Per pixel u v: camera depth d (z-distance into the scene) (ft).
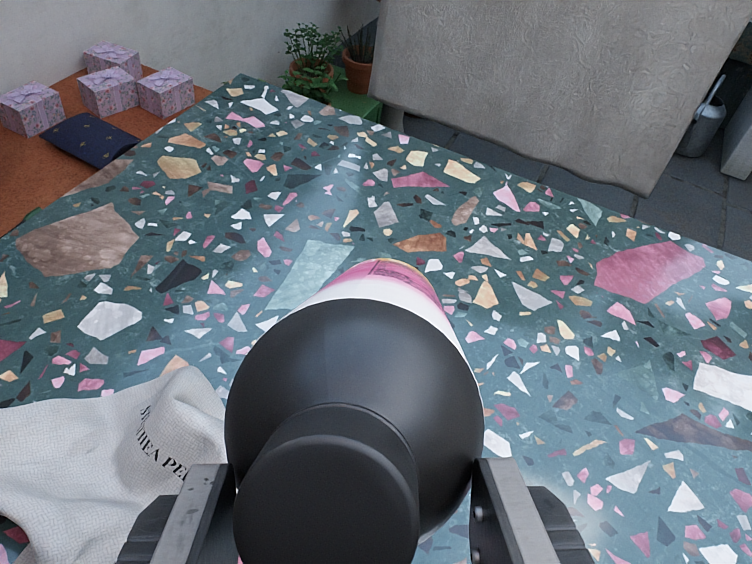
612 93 4.324
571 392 2.181
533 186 3.022
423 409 0.341
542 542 0.291
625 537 1.835
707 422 2.168
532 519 0.306
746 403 2.251
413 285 0.597
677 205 8.370
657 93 4.236
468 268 2.555
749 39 8.771
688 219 8.179
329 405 0.308
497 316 2.388
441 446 0.343
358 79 6.373
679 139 4.341
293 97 3.302
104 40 4.009
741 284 2.714
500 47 4.470
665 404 2.199
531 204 2.918
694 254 2.817
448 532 1.775
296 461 0.263
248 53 5.636
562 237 2.777
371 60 6.402
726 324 2.525
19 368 1.960
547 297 2.497
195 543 0.289
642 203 8.286
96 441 1.794
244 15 5.342
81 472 1.725
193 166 2.783
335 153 2.996
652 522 1.879
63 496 1.621
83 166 3.277
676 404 2.205
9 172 3.168
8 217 2.946
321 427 0.272
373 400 0.332
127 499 1.710
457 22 4.508
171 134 2.929
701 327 2.494
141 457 1.699
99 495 1.695
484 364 2.217
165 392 1.764
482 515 0.343
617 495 1.927
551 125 4.660
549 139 4.739
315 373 0.341
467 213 2.807
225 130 3.009
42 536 1.461
